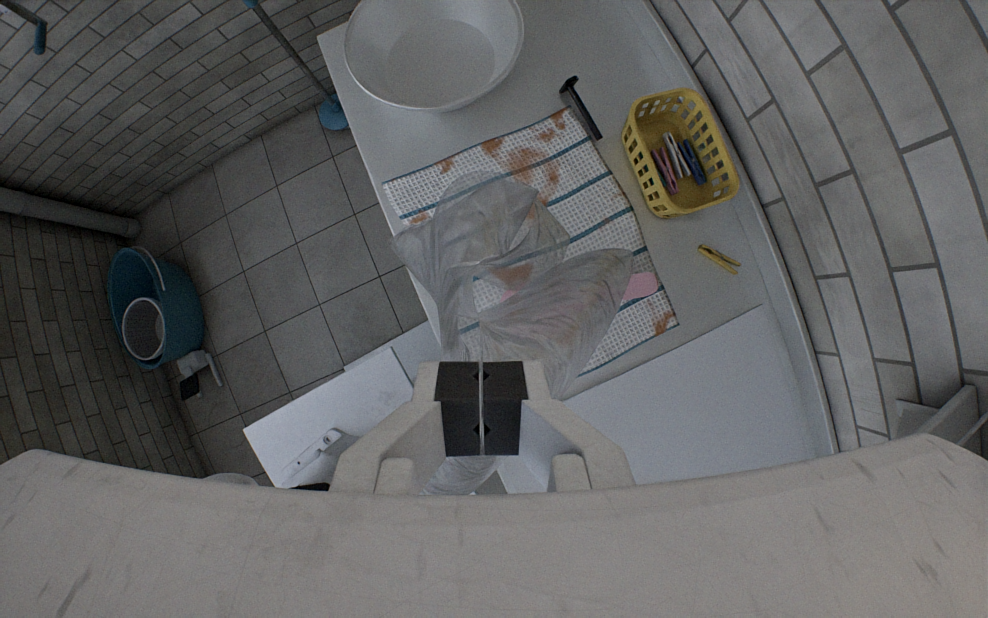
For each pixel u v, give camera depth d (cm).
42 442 79.7
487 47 57.0
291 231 143.7
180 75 94.5
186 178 142.9
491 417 8.9
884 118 28.0
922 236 28.8
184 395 130.1
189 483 5.3
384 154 57.4
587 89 57.3
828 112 34.2
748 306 57.0
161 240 144.1
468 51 57.0
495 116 57.3
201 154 134.7
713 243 57.0
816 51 31.7
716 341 56.6
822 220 42.0
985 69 16.4
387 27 54.4
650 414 56.6
